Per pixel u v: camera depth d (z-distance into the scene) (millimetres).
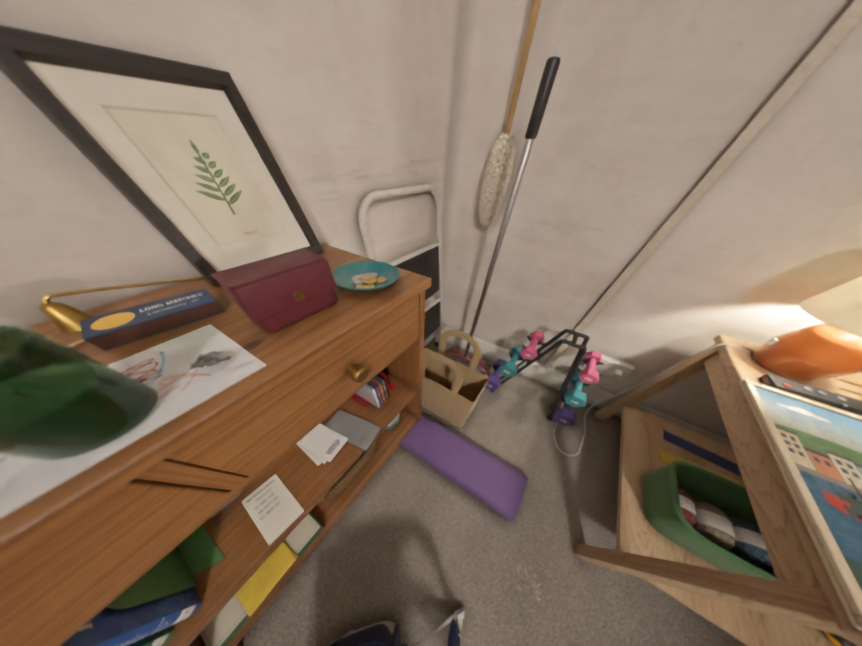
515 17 475
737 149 432
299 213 381
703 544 503
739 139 424
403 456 868
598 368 908
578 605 602
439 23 479
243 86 303
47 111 200
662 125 467
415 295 362
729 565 506
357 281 343
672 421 906
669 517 548
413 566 644
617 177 550
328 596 595
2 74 192
